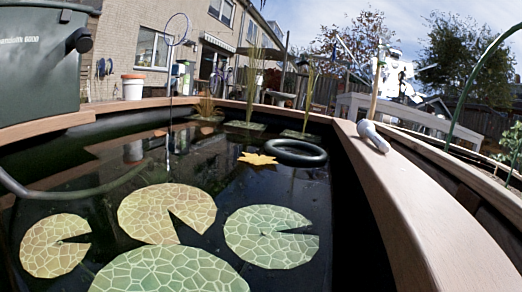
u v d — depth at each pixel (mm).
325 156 498
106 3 2363
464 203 154
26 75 173
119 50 3220
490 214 100
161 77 4794
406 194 145
